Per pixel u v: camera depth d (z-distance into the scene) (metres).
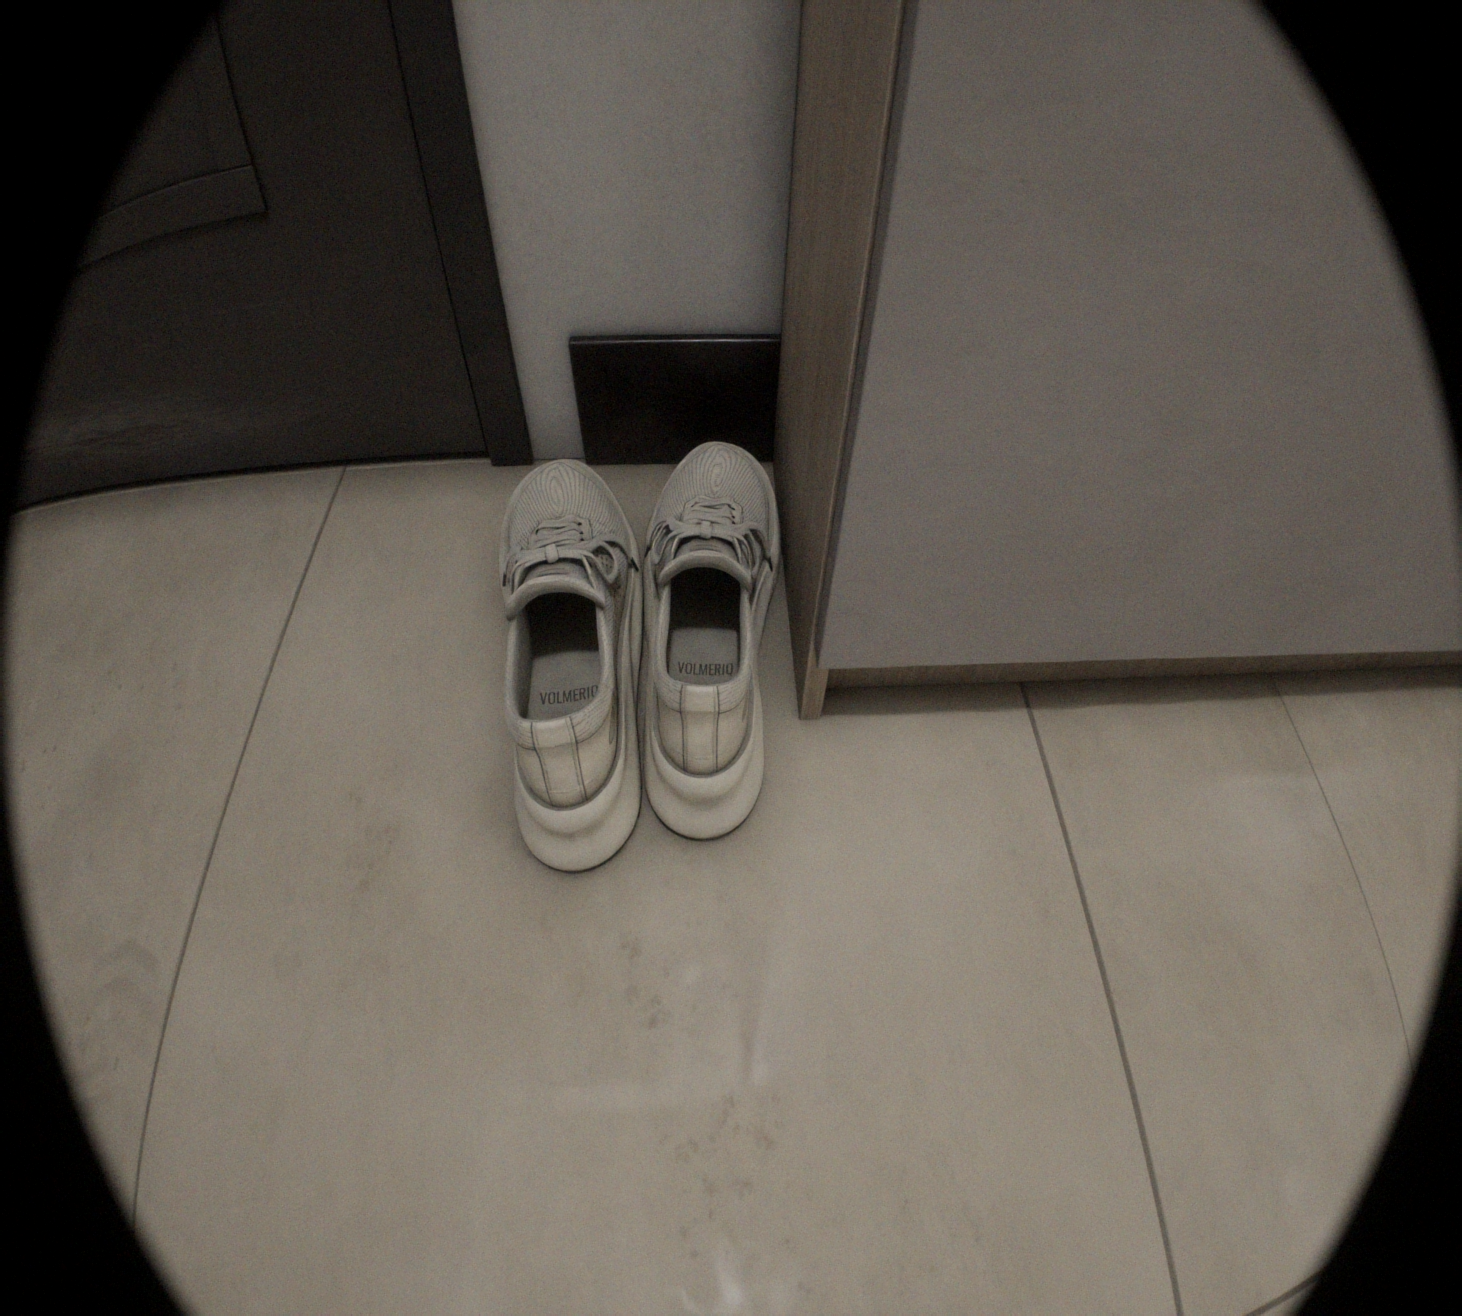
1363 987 0.383
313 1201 0.316
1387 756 0.476
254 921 0.389
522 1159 0.335
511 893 0.407
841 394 0.317
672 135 0.441
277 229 0.452
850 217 0.287
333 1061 0.352
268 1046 0.353
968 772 0.460
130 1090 0.330
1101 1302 0.305
